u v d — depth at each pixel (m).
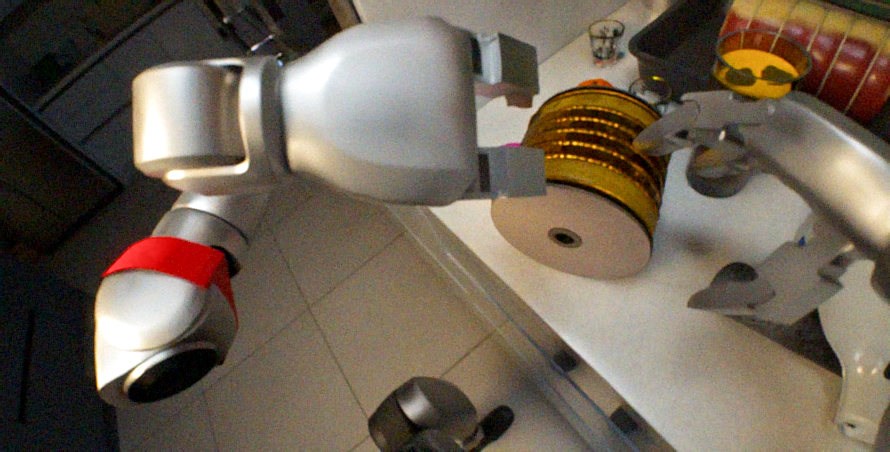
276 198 2.035
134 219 2.462
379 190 0.152
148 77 0.131
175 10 2.371
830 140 0.119
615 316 0.313
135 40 2.328
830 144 0.119
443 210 0.441
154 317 0.191
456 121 0.151
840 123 0.118
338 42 0.146
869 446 0.194
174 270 0.208
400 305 1.417
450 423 0.546
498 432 1.044
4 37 2.134
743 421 0.238
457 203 0.440
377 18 0.364
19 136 2.087
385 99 0.146
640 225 0.240
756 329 0.252
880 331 0.199
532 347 0.582
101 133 2.525
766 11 0.331
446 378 1.208
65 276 2.394
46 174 2.325
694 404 0.256
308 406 1.298
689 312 0.294
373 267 1.558
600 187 0.244
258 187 0.159
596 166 0.252
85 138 2.507
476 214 0.422
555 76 0.515
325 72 0.143
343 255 1.647
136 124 0.136
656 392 0.270
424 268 1.477
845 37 0.281
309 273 1.651
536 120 0.328
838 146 0.116
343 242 1.691
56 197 2.450
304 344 1.451
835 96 0.306
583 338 0.312
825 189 0.121
